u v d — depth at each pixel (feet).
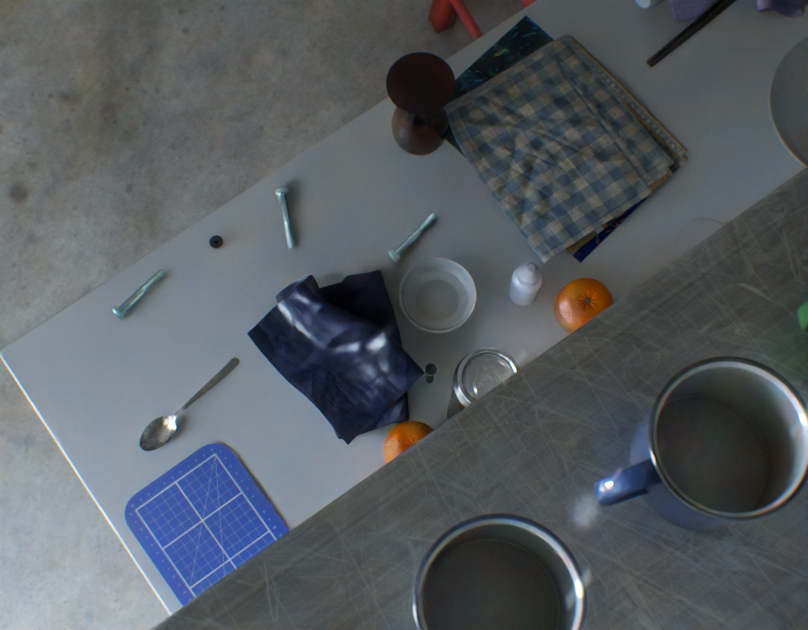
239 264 4.763
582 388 2.564
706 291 2.616
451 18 7.563
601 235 4.795
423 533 2.490
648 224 4.808
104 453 4.582
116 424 4.608
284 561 2.475
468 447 2.533
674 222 4.811
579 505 2.505
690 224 4.809
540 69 4.899
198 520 4.514
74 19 7.705
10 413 7.088
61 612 6.814
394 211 4.818
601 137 4.830
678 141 4.874
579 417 2.549
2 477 6.997
